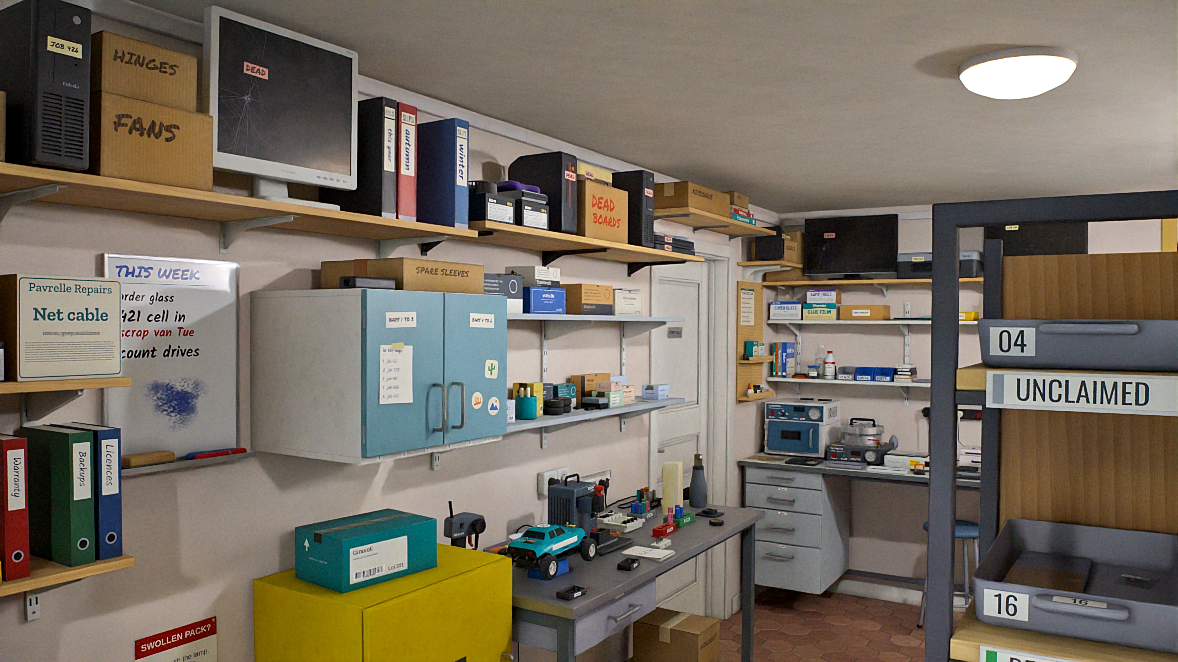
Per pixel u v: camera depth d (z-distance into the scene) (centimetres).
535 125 306.1
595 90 259.7
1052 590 71.1
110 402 182.0
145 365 188.7
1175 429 91.6
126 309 184.8
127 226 185.9
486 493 295.1
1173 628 66.4
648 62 231.4
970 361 482.9
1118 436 94.6
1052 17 191.8
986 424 100.9
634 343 383.5
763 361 498.6
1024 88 222.2
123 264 184.1
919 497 498.3
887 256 482.9
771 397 535.5
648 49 220.3
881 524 510.0
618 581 254.3
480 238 274.7
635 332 369.3
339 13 194.5
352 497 243.1
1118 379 64.6
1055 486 98.0
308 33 208.0
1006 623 73.4
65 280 152.8
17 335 146.0
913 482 438.6
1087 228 429.0
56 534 157.0
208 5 188.5
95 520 160.0
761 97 266.0
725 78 245.8
